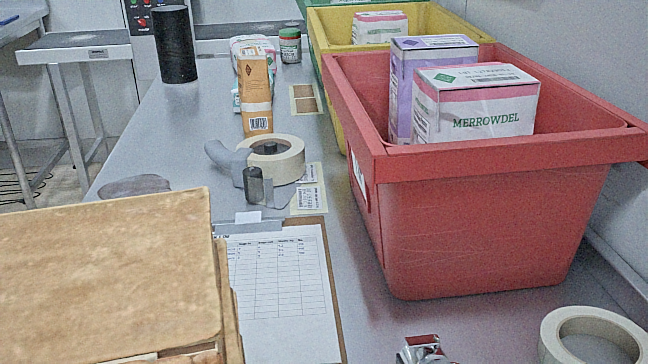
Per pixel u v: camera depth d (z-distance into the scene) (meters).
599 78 0.700
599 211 0.722
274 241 0.790
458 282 0.659
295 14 2.982
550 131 0.727
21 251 0.333
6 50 2.921
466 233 0.619
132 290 0.296
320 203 0.891
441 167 0.545
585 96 0.659
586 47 0.724
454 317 0.643
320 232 0.807
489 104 0.611
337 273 0.726
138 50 2.329
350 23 1.270
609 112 0.611
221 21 2.961
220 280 0.379
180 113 1.303
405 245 0.618
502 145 0.543
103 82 3.047
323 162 1.033
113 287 0.299
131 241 0.339
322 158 1.049
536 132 0.762
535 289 0.683
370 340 0.614
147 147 1.126
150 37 2.310
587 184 0.603
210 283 0.300
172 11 1.409
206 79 1.547
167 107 1.345
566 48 0.773
